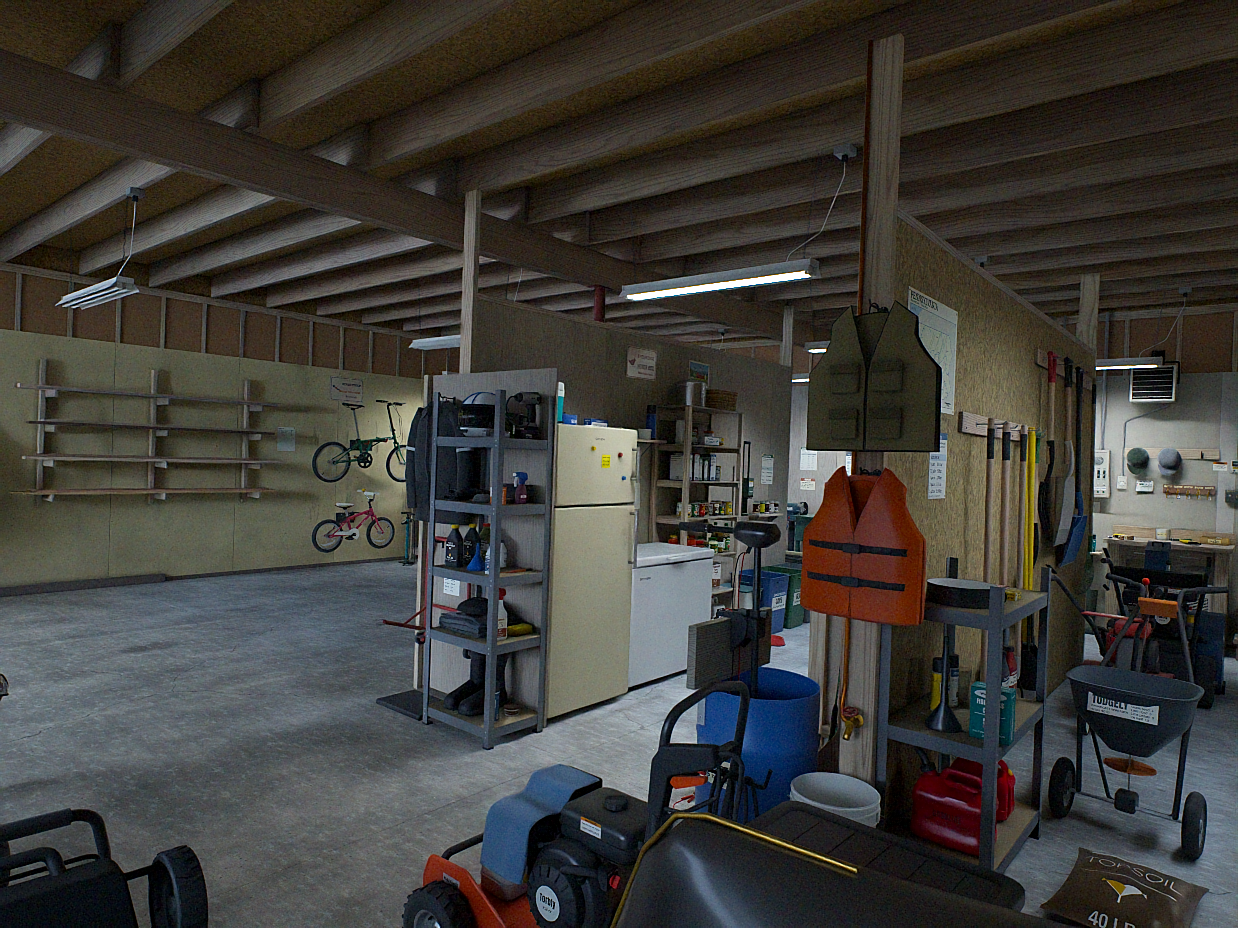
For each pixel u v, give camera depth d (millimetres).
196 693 4575
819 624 3967
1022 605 2833
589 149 4066
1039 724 3175
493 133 4379
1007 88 3327
